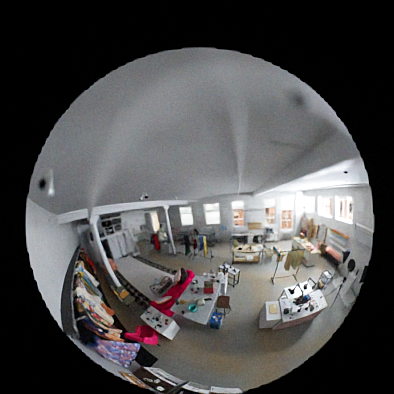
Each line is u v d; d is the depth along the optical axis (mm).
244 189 4962
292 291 1427
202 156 1159
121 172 1004
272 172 1759
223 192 5859
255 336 964
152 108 79
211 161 1352
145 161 977
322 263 1805
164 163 1187
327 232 2048
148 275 4367
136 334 867
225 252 6269
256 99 178
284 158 946
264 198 6176
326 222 2162
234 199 7206
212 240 8199
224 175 2193
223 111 371
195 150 979
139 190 2290
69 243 1378
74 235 2467
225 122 499
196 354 755
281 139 537
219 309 2284
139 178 1481
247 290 2824
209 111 379
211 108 347
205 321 1368
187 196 5897
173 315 2128
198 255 5681
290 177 1268
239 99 224
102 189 1233
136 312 1953
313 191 3152
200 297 2133
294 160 888
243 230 7206
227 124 523
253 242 6932
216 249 6938
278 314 1034
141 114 83
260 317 1468
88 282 1295
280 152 814
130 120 85
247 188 4599
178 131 590
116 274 4013
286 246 4919
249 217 7000
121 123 82
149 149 754
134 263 5577
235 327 1482
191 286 2606
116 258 6029
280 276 2833
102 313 775
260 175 2126
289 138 456
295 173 1046
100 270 3970
